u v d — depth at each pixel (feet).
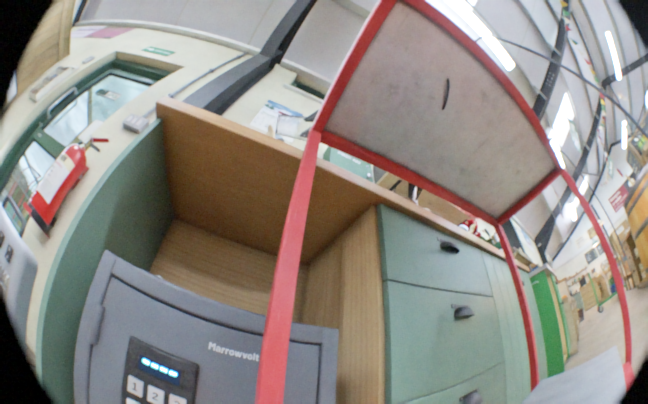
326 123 1.396
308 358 0.852
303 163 1.180
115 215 0.916
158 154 1.332
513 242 8.429
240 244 2.483
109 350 0.363
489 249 2.413
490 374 1.192
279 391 0.483
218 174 1.620
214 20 5.470
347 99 1.326
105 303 0.469
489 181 1.766
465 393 0.982
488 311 1.709
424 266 1.590
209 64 4.599
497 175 1.697
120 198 0.945
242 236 2.346
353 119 1.439
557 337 2.210
